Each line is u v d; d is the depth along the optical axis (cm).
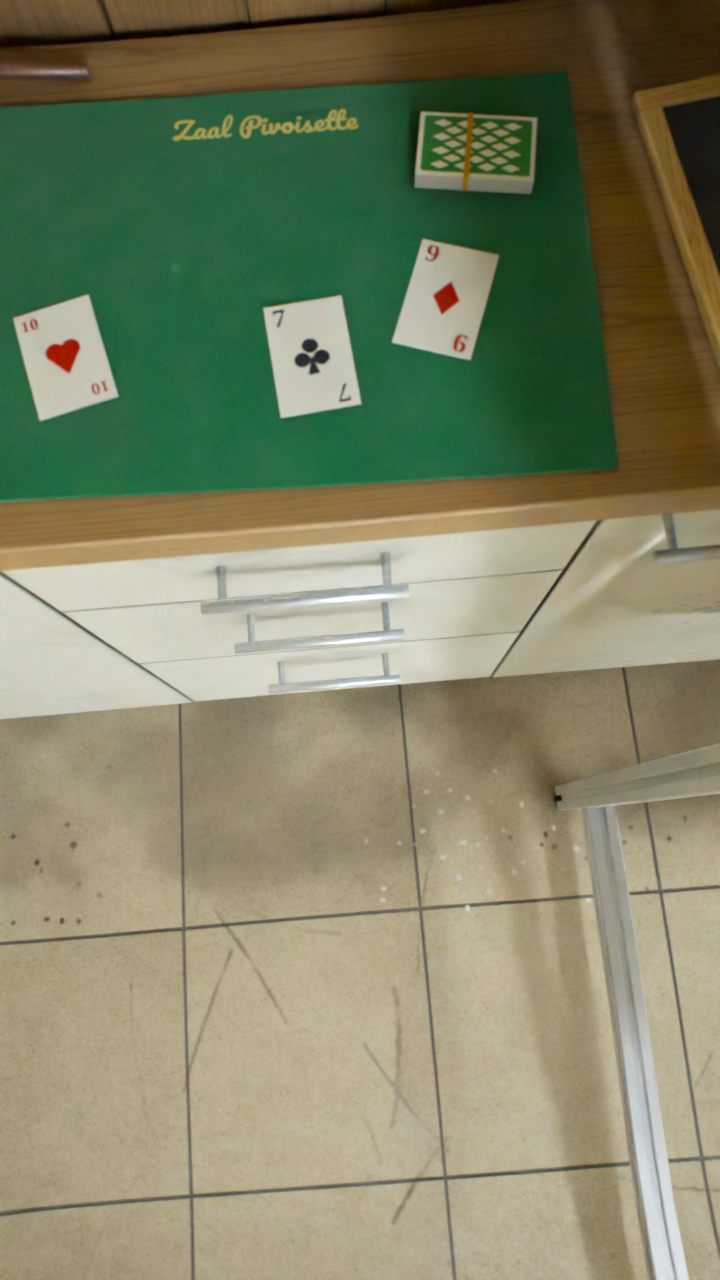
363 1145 127.5
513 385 57.2
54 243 61.2
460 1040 130.5
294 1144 127.8
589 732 141.2
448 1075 129.4
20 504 56.8
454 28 65.2
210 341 58.8
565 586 84.1
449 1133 127.5
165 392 58.0
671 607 96.5
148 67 65.3
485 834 137.7
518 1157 126.4
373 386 57.6
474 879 136.1
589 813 116.5
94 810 140.9
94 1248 125.5
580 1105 127.8
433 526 57.4
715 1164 125.3
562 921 134.2
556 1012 131.0
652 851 136.5
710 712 141.3
